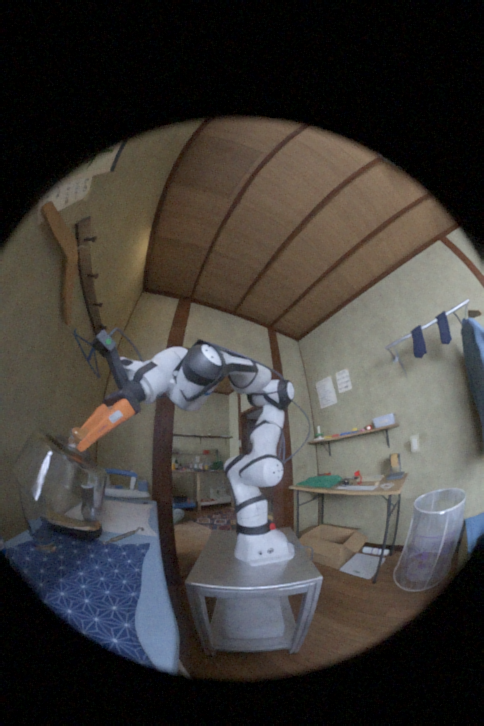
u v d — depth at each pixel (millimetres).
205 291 1340
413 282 645
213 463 3141
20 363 149
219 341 1415
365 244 701
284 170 310
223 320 1521
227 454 3426
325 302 1417
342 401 1394
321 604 369
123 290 746
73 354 420
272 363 1645
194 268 1094
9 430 116
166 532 768
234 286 1306
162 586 131
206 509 2477
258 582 277
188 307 1363
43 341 227
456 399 442
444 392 541
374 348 1111
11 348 106
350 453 1233
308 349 1858
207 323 1416
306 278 1178
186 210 606
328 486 987
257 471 468
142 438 908
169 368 363
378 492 615
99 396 775
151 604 84
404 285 738
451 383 484
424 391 700
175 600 466
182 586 622
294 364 1828
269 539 427
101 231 250
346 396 1359
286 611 328
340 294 1282
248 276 1204
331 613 266
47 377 279
